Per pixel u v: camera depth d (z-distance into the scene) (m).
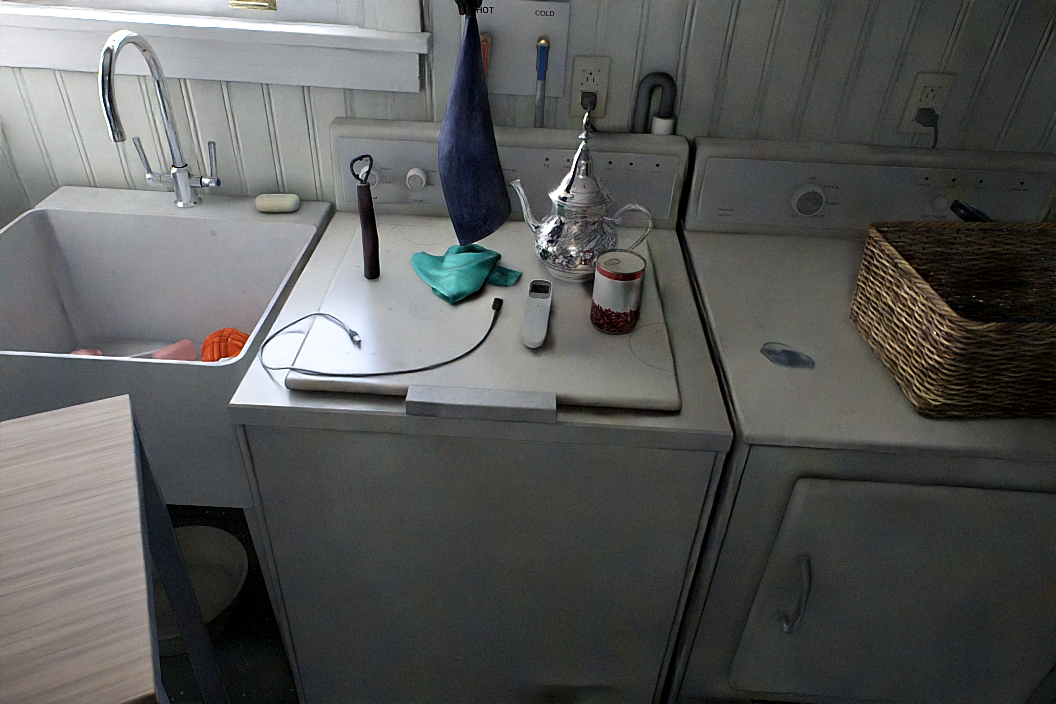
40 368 1.163
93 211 1.541
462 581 1.223
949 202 1.456
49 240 1.571
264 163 1.592
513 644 1.318
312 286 1.276
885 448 1.020
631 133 1.462
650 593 1.222
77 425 0.980
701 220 1.496
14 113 1.552
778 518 1.127
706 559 1.185
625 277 1.094
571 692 1.398
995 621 1.192
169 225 1.550
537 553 1.176
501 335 1.140
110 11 1.432
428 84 1.484
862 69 1.440
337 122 1.439
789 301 1.304
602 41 1.426
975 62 1.426
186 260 1.591
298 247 1.566
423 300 1.211
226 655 1.715
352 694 1.428
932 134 1.507
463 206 1.113
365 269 1.250
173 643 1.658
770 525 1.137
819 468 1.065
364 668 1.377
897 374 1.111
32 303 1.535
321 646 1.341
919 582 1.146
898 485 1.058
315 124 1.539
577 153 1.186
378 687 1.411
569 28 1.415
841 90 1.463
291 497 1.122
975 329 0.954
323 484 1.104
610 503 1.105
